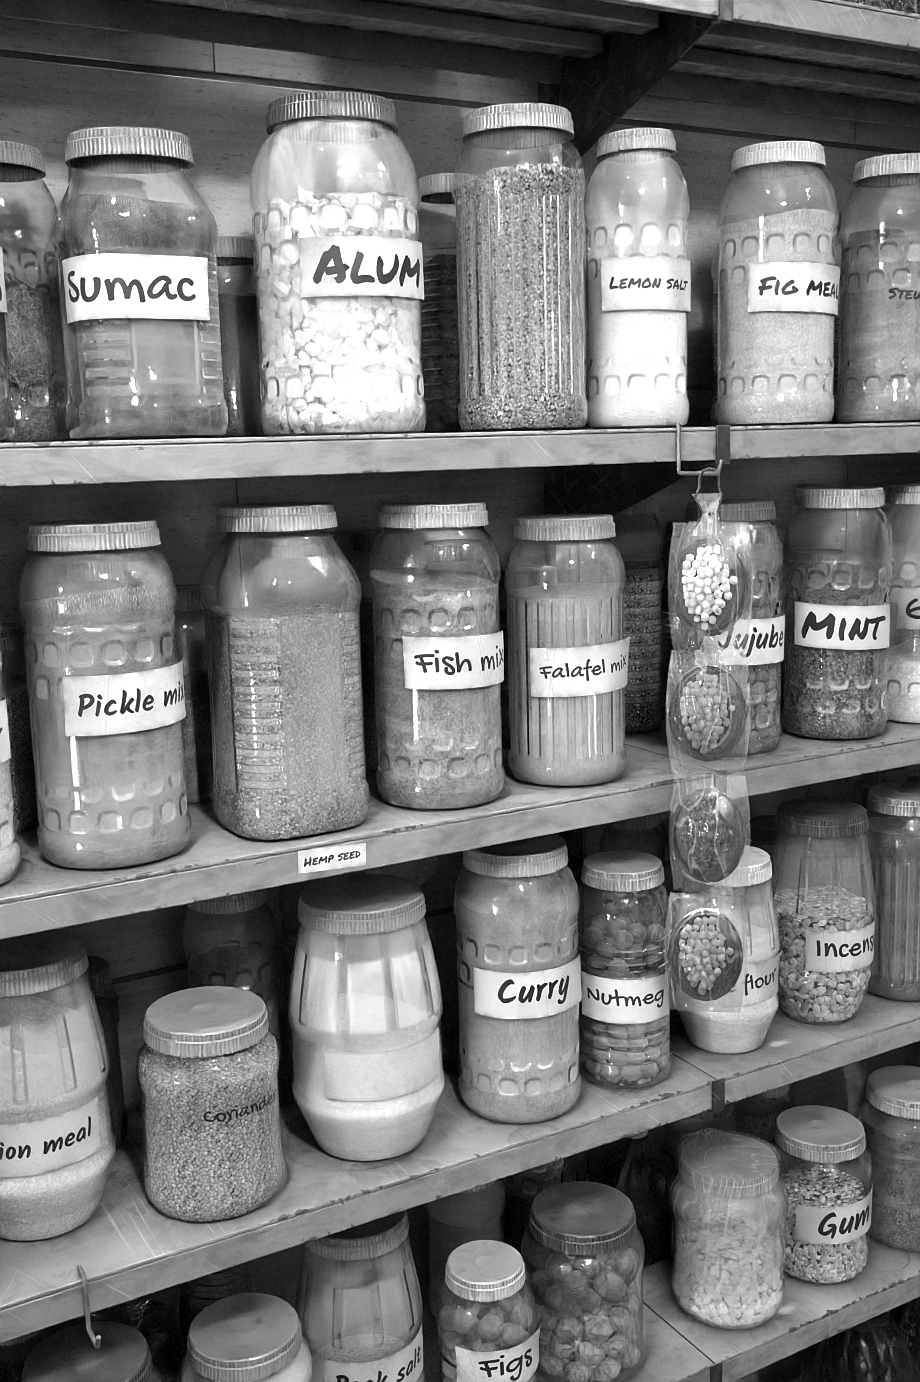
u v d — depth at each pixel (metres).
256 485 1.546
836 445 1.539
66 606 1.174
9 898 1.153
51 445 1.118
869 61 1.606
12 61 1.360
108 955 1.538
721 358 1.579
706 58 1.607
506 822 1.391
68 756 1.201
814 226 1.506
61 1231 1.302
